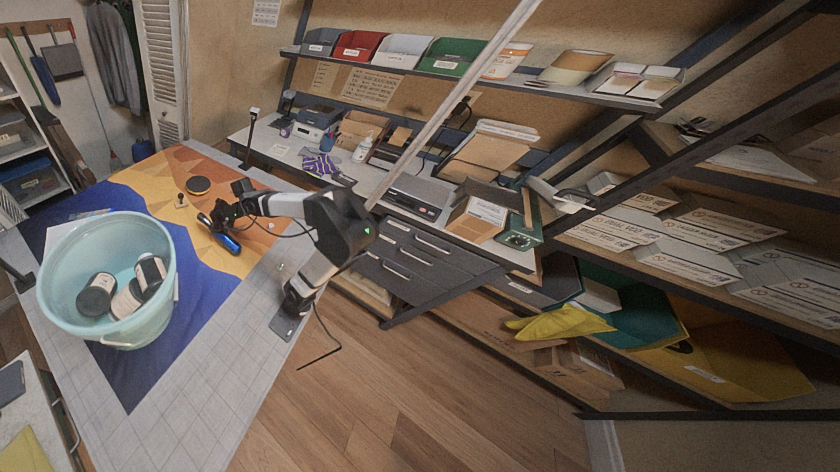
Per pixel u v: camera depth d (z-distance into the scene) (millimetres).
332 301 1575
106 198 1069
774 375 771
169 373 581
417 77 1205
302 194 494
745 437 788
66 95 1833
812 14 611
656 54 777
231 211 722
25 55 1538
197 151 1367
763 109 554
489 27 978
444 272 994
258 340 633
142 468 466
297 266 798
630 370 1109
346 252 393
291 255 831
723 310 721
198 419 518
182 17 1036
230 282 757
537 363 1186
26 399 645
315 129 1389
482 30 994
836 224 719
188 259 823
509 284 1078
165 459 475
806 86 515
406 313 1252
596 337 963
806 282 631
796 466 699
